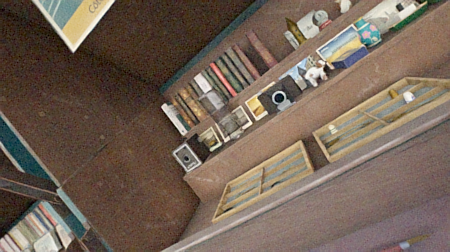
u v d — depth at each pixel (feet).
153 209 2.027
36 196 1.514
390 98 1.709
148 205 2.009
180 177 2.631
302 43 2.443
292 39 2.794
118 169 1.978
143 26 2.639
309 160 1.636
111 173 1.894
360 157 0.818
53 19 1.319
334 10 2.662
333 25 2.255
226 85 2.722
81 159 1.746
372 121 1.585
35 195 1.513
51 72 2.008
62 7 1.284
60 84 2.010
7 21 1.942
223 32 3.046
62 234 3.879
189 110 2.928
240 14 2.998
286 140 2.124
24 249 4.601
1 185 1.395
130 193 1.929
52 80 1.965
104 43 2.628
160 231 1.944
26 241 4.493
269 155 2.203
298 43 2.750
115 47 2.723
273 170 1.951
